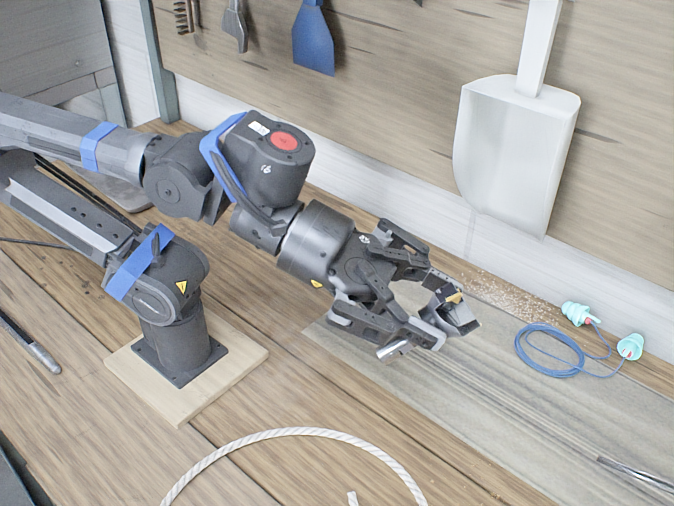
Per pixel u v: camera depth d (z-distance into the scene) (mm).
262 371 775
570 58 662
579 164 715
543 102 642
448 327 564
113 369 761
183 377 744
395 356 585
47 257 949
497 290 892
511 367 776
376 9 805
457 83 776
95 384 756
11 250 963
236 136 522
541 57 625
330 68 871
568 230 768
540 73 634
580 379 760
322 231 559
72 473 661
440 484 654
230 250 962
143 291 657
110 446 688
